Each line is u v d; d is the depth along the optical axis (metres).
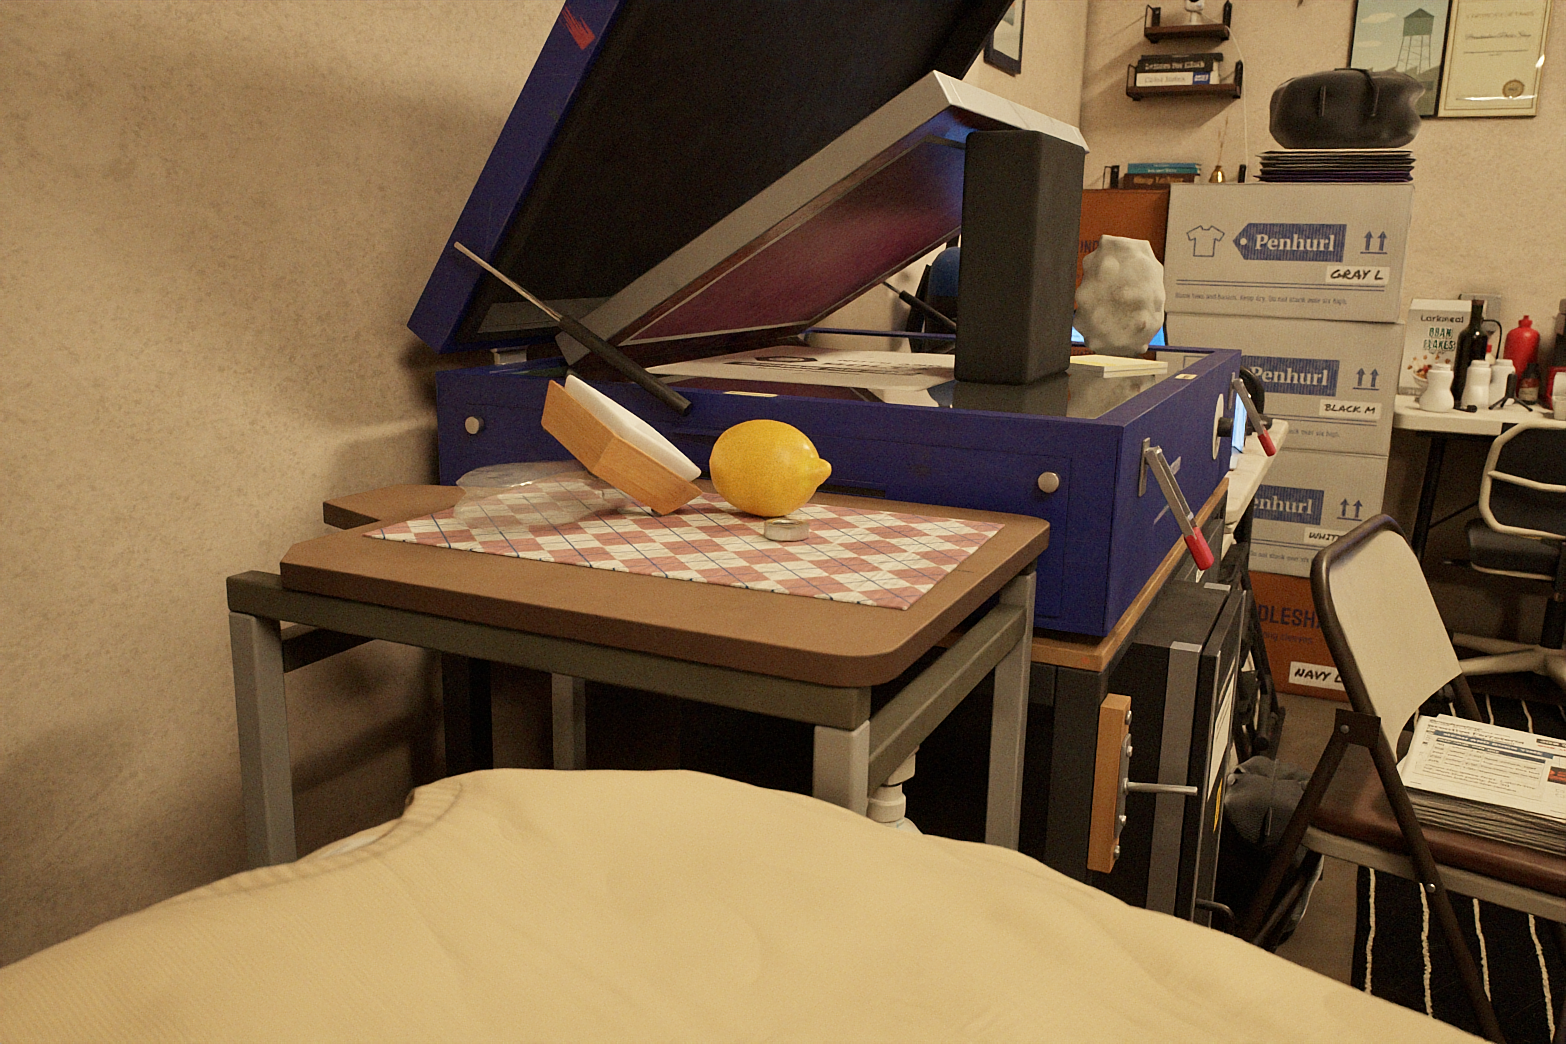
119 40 1.019
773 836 0.521
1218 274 3.197
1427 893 1.464
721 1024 0.406
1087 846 1.081
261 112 1.153
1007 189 1.263
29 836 1.026
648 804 0.541
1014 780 1.050
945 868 0.506
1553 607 3.254
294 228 1.203
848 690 0.675
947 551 0.893
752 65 1.473
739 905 0.468
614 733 1.848
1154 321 1.683
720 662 0.702
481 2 1.406
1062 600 1.057
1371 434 3.115
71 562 1.032
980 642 0.920
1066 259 1.394
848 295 1.828
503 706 1.593
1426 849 1.460
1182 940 0.462
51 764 1.036
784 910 0.464
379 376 1.328
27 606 1.002
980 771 1.284
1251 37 3.807
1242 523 3.177
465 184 1.417
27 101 0.956
